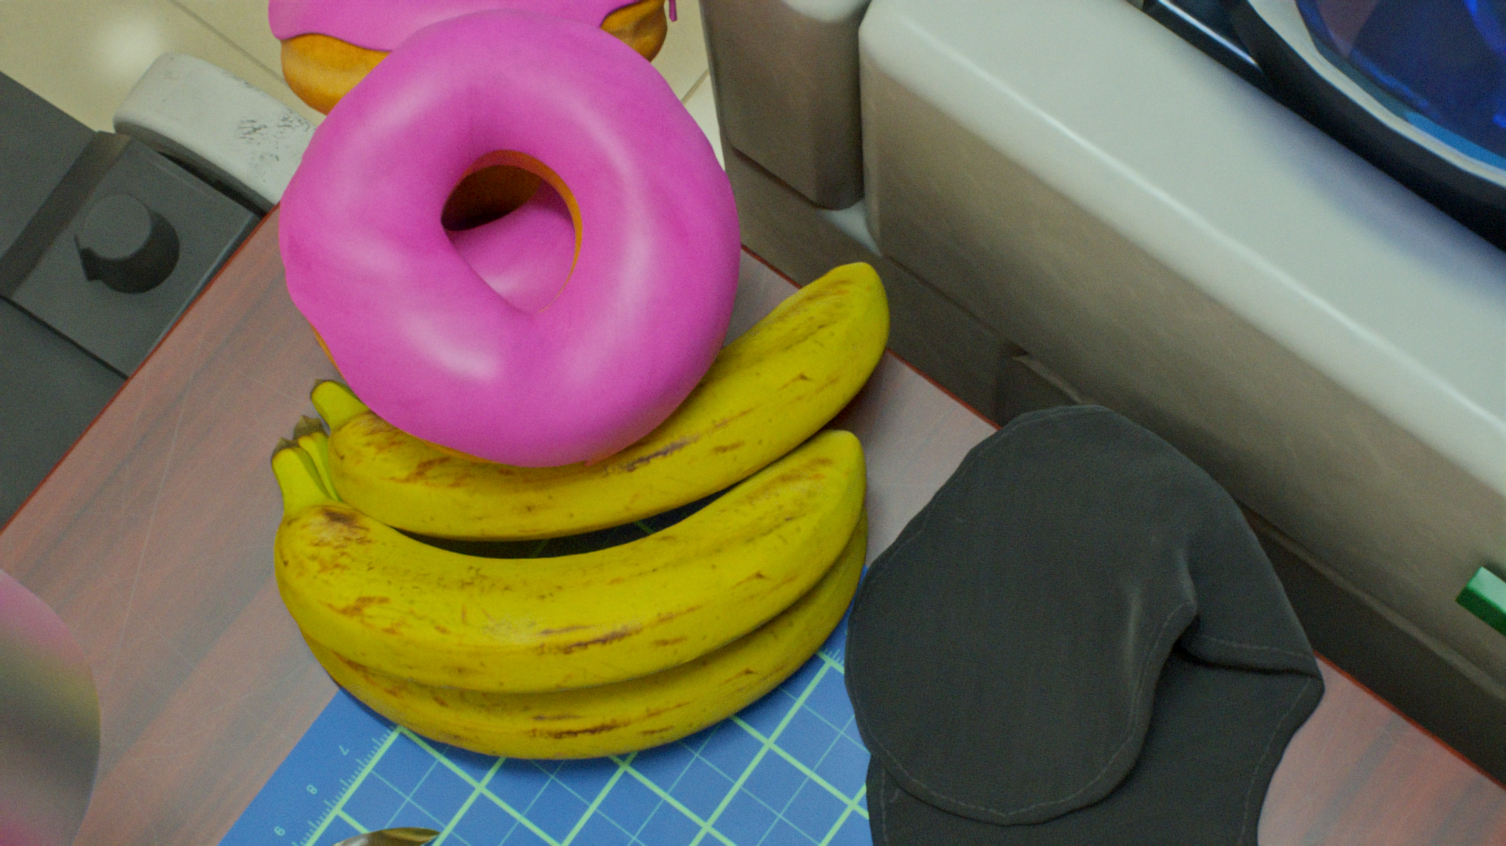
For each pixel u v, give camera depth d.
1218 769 0.706
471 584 0.668
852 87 0.727
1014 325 0.777
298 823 0.716
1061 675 0.709
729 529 0.675
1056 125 0.665
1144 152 0.661
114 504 0.745
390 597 0.669
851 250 0.819
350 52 0.692
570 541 0.733
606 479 0.673
